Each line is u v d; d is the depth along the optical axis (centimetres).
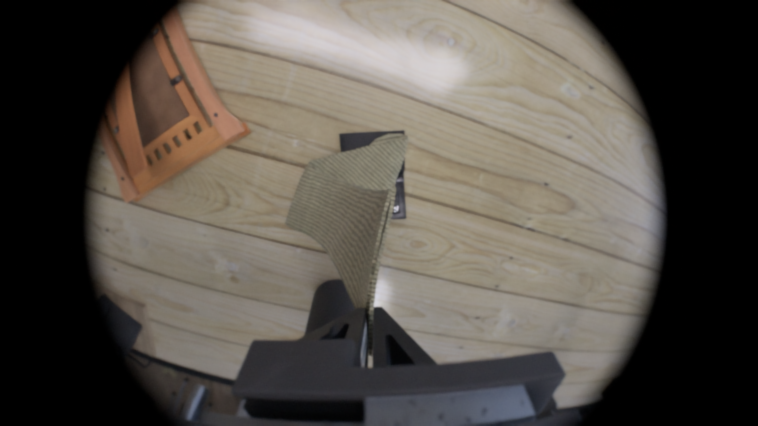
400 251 37.3
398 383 6.0
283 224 34.7
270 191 32.9
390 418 5.5
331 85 28.6
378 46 27.3
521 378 5.7
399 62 28.1
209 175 31.6
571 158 33.3
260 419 5.9
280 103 29.0
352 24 26.3
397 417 5.5
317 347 7.0
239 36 25.9
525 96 30.0
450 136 31.5
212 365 44.9
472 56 28.1
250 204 33.4
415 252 37.5
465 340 45.2
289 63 27.4
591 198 35.8
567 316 45.0
